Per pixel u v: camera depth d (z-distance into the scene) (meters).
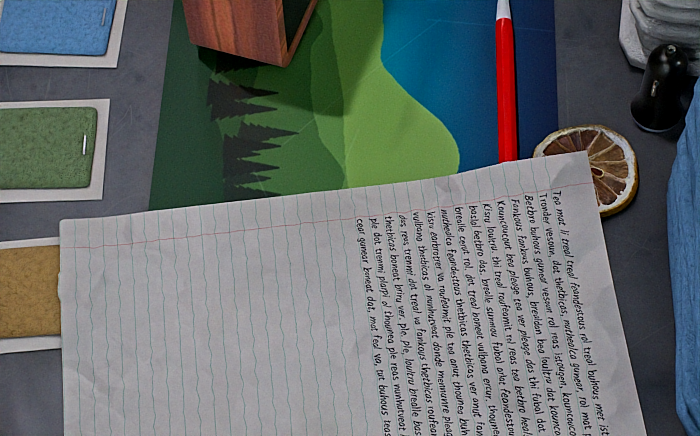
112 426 0.733
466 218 0.781
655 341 0.744
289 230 0.783
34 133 0.817
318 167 0.802
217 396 0.738
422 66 0.832
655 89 0.773
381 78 0.829
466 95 0.821
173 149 0.812
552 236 0.772
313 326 0.754
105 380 0.745
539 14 0.846
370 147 0.807
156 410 0.736
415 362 0.742
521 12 0.847
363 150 0.806
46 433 0.734
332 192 0.793
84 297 0.767
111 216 0.793
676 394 0.705
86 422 0.735
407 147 0.806
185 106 0.826
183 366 0.747
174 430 0.730
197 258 0.777
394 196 0.790
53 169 0.805
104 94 0.833
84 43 0.846
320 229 0.782
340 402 0.733
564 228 0.772
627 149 0.792
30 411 0.740
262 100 0.825
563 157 0.784
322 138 0.811
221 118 0.821
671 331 0.746
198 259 0.777
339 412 0.730
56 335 0.759
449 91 0.823
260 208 0.790
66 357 0.751
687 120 0.706
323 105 0.822
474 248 0.773
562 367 0.737
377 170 0.799
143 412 0.736
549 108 0.814
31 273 0.774
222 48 0.827
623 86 0.820
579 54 0.832
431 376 0.738
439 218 0.782
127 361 0.750
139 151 0.813
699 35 0.784
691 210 0.713
